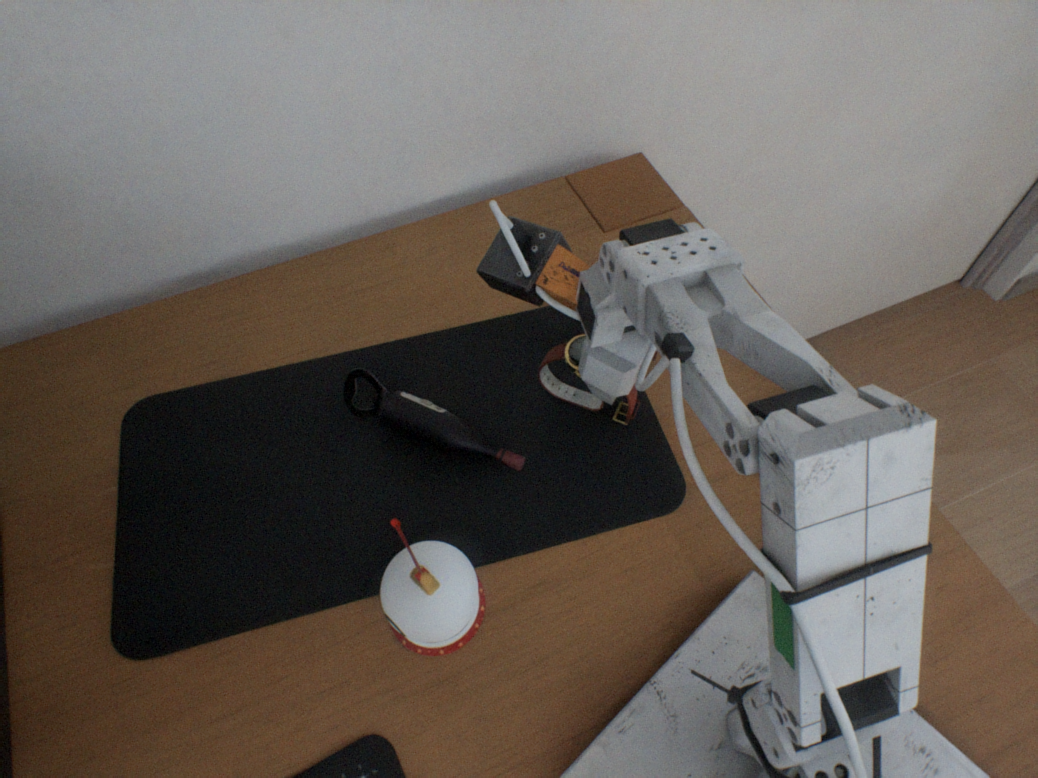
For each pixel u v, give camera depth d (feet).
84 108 1.588
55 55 1.485
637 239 1.138
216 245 2.011
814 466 0.730
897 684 0.900
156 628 1.454
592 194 2.175
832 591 0.804
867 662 0.864
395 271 2.009
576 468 1.641
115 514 1.606
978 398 4.679
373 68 1.790
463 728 1.349
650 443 1.675
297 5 1.600
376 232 2.216
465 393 1.762
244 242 2.042
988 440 4.504
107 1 1.448
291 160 1.897
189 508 1.601
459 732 1.345
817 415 0.759
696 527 1.567
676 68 2.534
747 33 2.543
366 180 2.047
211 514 1.592
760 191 3.330
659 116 2.326
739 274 1.044
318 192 2.012
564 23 1.913
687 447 0.860
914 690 0.906
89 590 1.510
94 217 1.798
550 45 1.948
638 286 1.035
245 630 1.450
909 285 4.929
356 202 2.094
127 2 1.463
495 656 1.421
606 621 1.456
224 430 1.713
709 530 1.562
